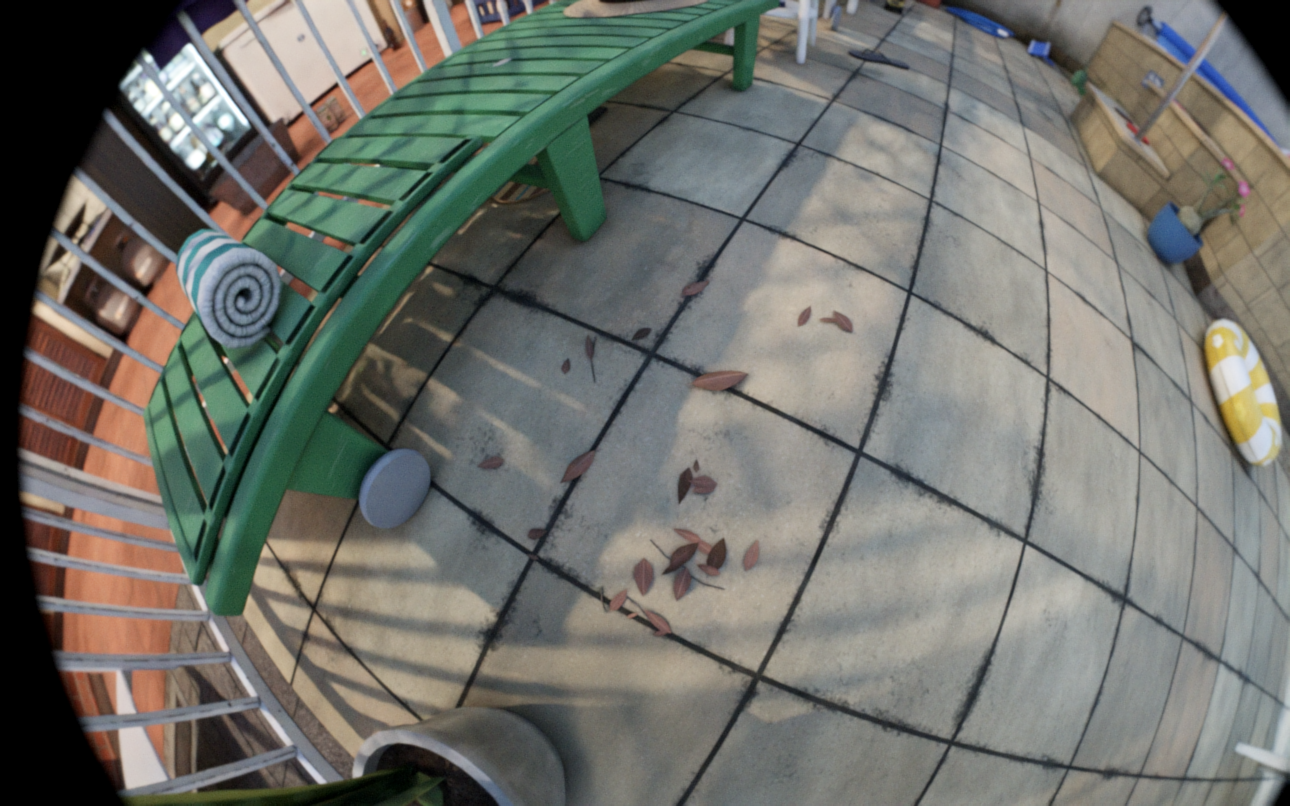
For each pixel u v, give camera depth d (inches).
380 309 14.89
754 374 25.12
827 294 27.15
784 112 35.41
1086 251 31.13
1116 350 26.84
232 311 9.91
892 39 49.22
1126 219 35.28
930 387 25.03
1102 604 19.88
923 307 27.07
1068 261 30.17
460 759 11.27
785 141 33.32
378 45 55.71
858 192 30.99
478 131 17.33
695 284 27.07
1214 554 19.87
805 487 23.03
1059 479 22.97
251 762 8.82
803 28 35.56
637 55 20.09
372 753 10.94
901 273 28.03
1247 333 25.81
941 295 27.51
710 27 23.72
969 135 36.84
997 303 27.57
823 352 25.69
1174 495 22.18
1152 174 30.26
